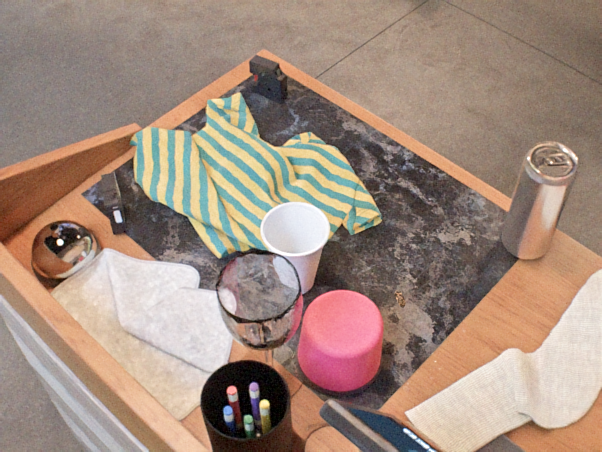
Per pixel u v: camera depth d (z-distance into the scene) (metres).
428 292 0.856
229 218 0.893
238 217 0.911
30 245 0.902
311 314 0.751
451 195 0.944
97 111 2.523
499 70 2.639
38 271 0.858
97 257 0.873
